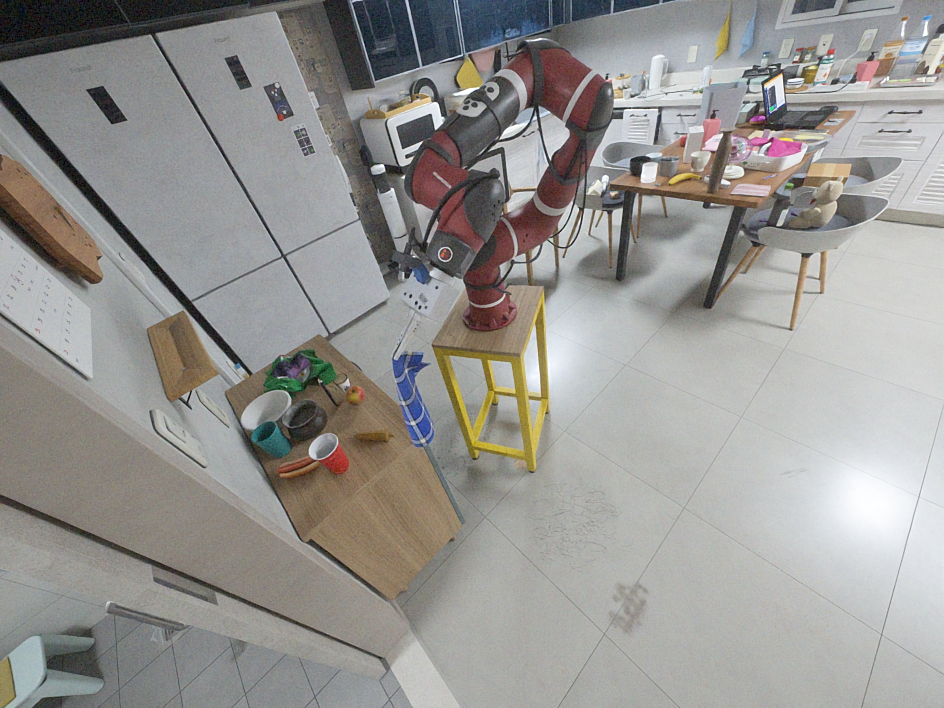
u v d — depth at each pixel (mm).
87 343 566
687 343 2152
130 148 1730
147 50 1642
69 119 1572
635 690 1141
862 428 1599
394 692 1248
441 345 1297
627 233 2460
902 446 1514
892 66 2527
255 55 1896
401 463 1043
